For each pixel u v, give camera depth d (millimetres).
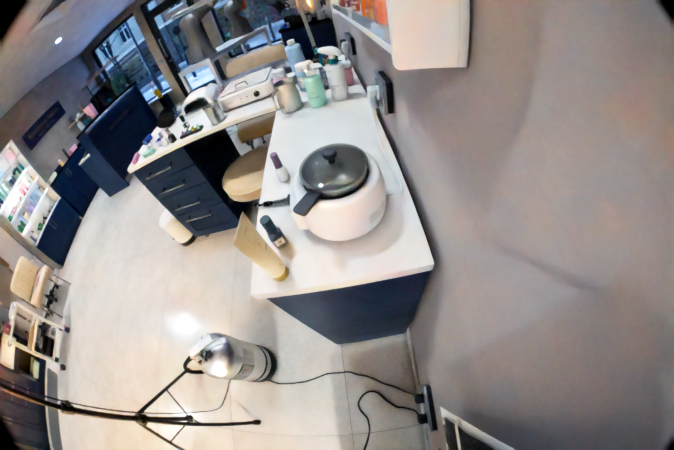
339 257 418
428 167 359
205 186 1117
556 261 114
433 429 515
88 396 876
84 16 830
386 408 833
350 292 454
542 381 120
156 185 1036
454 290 336
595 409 57
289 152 616
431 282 476
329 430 809
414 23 130
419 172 417
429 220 417
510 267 175
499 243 190
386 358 960
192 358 638
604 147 61
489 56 127
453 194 282
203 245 1507
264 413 879
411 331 893
